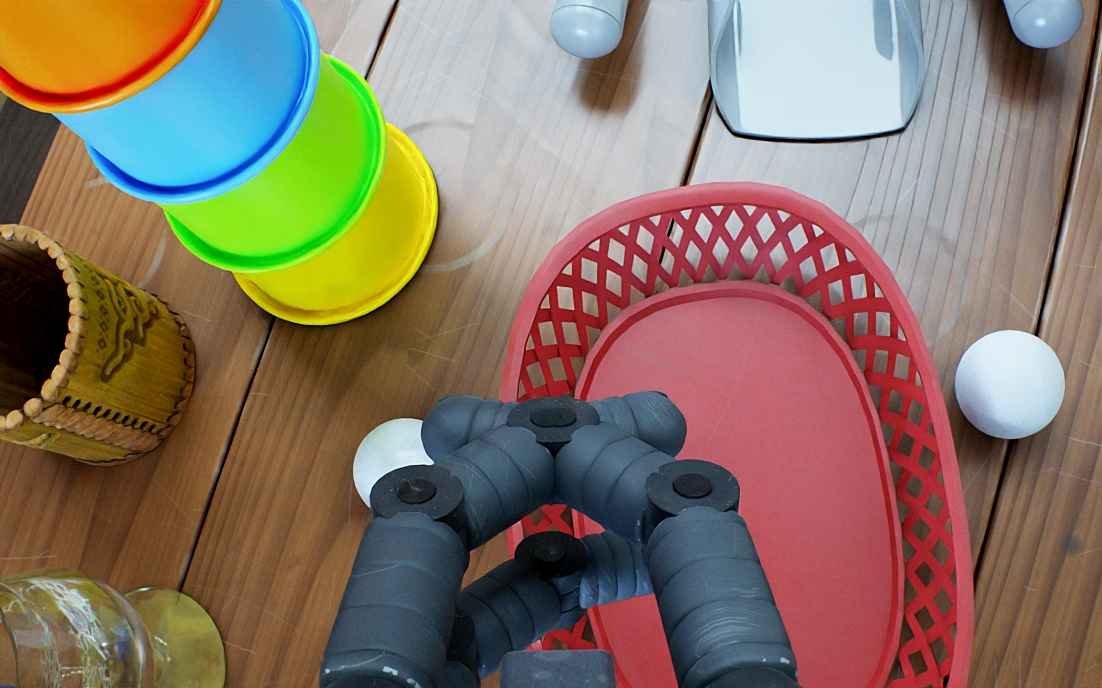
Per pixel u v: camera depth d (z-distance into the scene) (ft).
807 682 1.427
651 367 1.549
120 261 1.741
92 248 1.756
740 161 1.605
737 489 0.684
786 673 0.571
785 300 1.526
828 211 1.408
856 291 1.538
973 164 1.547
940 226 1.537
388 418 1.610
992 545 1.437
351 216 1.419
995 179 1.537
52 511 1.670
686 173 1.622
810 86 1.600
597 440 0.728
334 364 1.642
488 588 0.787
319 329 1.657
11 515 1.681
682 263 1.532
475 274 1.635
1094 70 1.548
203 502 1.632
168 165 1.163
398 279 1.635
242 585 1.594
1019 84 1.560
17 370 1.643
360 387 1.627
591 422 0.750
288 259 1.428
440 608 0.619
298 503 1.606
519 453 0.723
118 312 1.484
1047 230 1.510
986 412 1.368
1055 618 1.402
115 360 1.462
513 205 1.648
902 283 1.529
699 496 0.677
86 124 1.068
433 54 1.724
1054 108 1.544
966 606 1.278
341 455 1.610
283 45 1.175
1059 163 1.527
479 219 1.652
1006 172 1.537
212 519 1.623
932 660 1.331
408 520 0.660
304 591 1.577
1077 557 1.413
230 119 1.138
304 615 1.569
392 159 1.527
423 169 1.662
